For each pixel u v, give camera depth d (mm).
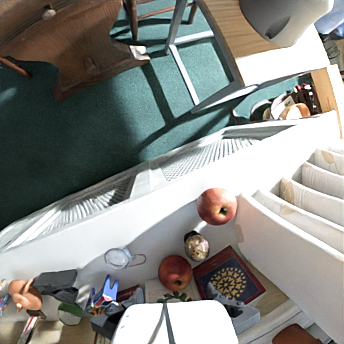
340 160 284
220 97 568
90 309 270
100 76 805
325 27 603
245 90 872
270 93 1033
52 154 911
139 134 969
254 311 132
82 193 890
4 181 880
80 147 931
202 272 336
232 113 1010
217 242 358
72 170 947
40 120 862
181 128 996
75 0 276
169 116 974
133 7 554
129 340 88
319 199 246
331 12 497
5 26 196
